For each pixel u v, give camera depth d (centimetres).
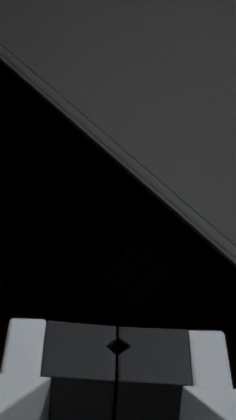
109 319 161.4
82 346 15.8
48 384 15.0
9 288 186.6
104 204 232.0
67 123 208.8
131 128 134.5
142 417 15.3
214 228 126.6
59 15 143.6
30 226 169.0
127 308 162.9
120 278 245.4
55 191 218.6
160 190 130.5
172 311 243.6
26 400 14.6
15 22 145.9
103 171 225.1
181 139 131.5
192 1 136.7
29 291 232.7
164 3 138.2
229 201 126.8
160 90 134.6
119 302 160.4
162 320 243.0
